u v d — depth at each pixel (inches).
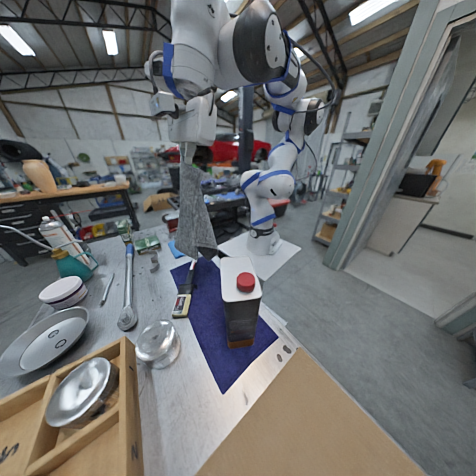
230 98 292.77
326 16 116.57
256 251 26.84
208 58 8.94
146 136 277.44
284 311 49.59
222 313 14.68
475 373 31.59
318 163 232.56
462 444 22.81
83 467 6.27
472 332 35.73
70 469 6.19
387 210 72.65
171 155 130.59
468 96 78.08
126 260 21.24
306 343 40.07
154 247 25.11
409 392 29.55
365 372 33.35
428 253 79.94
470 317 35.90
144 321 13.75
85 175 243.50
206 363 10.86
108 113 231.39
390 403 28.24
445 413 26.32
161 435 7.54
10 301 49.14
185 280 18.75
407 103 34.86
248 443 7.30
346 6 109.98
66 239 18.06
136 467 6.11
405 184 65.14
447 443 23.06
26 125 184.70
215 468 6.57
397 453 6.78
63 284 14.76
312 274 66.02
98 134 234.80
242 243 30.63
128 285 16.70
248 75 9.84
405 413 26.78
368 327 43.39
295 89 16.09
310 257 77.81
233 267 10.53
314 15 111.10
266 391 9.30
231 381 9.77
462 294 53.06
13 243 61.43
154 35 173.53
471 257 75.77
